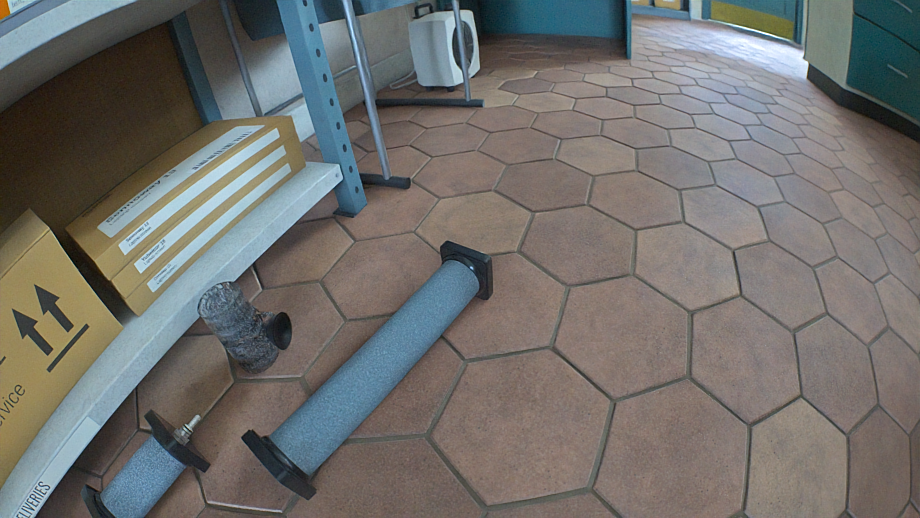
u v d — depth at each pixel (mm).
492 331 407
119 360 320
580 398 322
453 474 293
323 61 494
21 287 239
